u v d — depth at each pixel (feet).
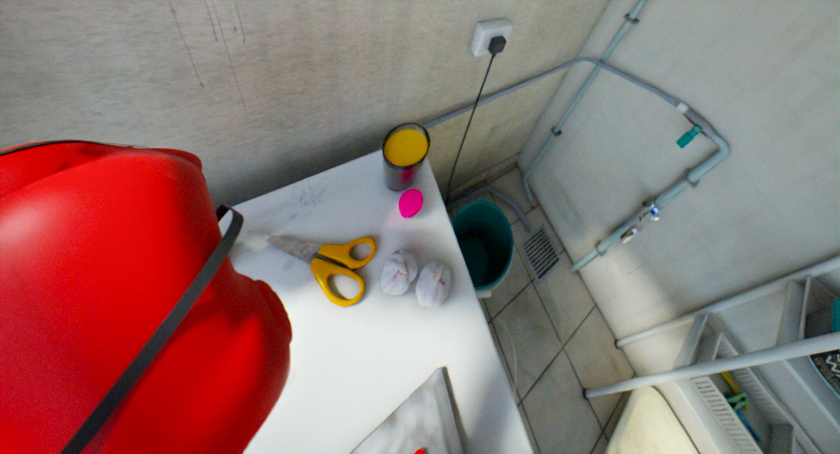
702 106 2.512
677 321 2.771
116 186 0.415
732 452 1.990
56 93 0.996
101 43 0.983
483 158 3.930
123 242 0.389
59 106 1.022
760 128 2.197
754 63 2.196
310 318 1.207
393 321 1.273
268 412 0.443
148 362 0.364
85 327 0.345
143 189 0.429
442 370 1.205
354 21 1.492
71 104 1.038
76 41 0.945
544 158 4.317
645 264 3.084
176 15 1.054
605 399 3.034
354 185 1.645
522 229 4.103
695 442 2.795
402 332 1.255
